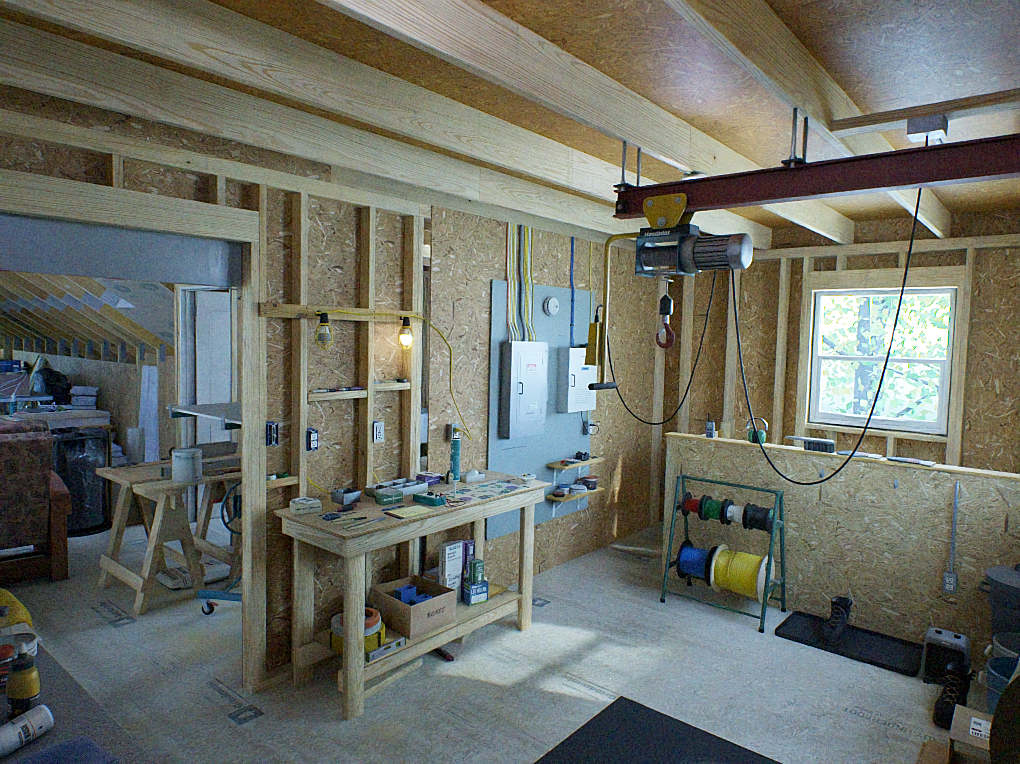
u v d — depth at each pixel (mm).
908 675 3437
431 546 3943
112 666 3341
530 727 2908
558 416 4822
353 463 3581
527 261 4459
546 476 4754
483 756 2700
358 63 2248
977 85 2328
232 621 3884
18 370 9266
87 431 5388
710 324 5737
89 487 5369
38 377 9835
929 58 2119
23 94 2313
